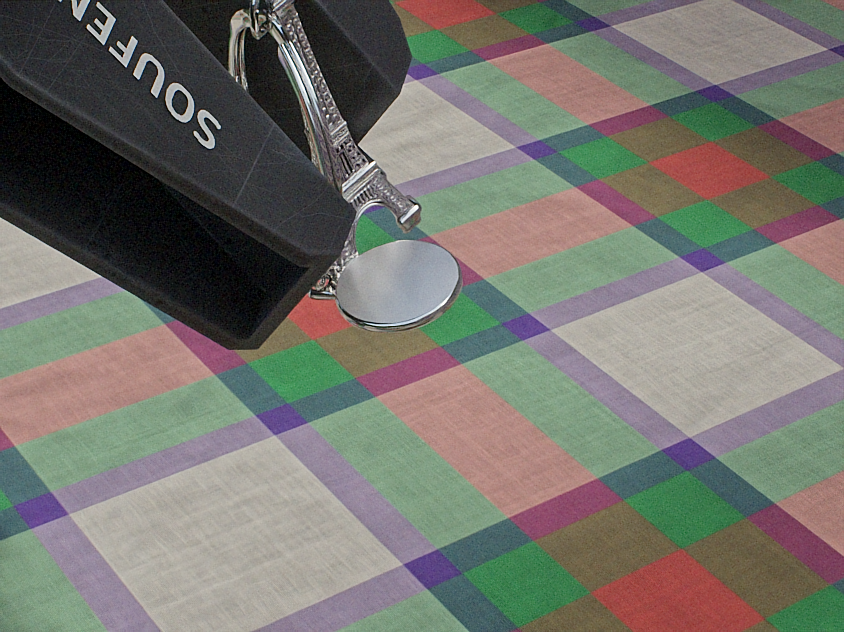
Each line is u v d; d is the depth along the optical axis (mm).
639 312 804
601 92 991
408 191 889
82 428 717
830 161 932
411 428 725
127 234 325
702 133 953
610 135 948
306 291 329
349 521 675
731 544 671
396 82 355
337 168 330
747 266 840
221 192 311
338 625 627
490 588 646
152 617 627
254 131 322
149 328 779
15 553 653
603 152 931
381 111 357
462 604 638
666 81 1005
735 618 637
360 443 715
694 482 702
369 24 357
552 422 732
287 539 665
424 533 670
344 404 737
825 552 669
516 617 634
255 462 703
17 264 819
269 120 326
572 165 918
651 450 718
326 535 667
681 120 965
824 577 657
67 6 305
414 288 340
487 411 737
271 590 641
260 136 323
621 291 818
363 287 344
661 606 641
